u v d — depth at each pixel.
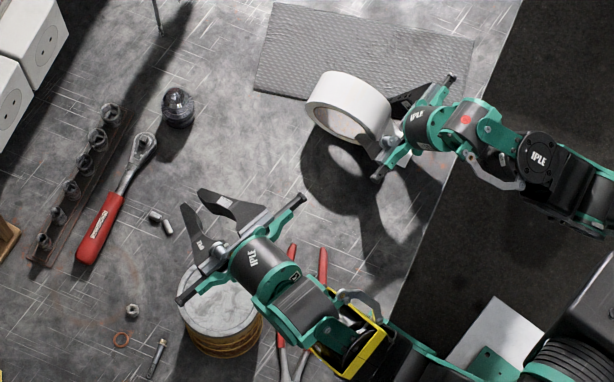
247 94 1.569
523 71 2.591
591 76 2.589
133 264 1.483
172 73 1.579
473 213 2.472
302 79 1.575
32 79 1.300
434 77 1.579
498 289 2.414
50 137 1.543
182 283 1.345
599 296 1.125
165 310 1.463
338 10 1.616
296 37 1.597
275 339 1.452
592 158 2.520
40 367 1.435
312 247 1.494
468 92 1.574
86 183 1.513
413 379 1.295
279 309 1.127
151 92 1.568
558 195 1.375
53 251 1.484
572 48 2.613
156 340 1.449
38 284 1.472
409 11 1.617
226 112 1.559
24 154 1.534
